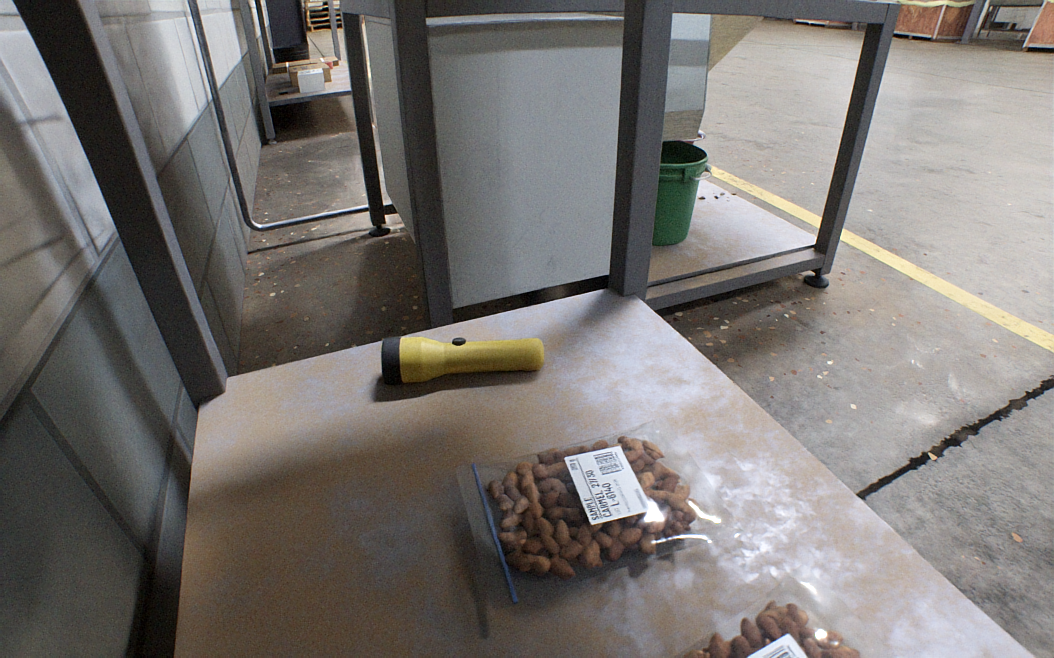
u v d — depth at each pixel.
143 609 0.399
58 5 0.345
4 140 0.358
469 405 0.549
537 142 0.849
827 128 2.739
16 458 0.296
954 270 1.356
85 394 0.398
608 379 0.582
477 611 0.365
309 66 2.911
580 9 0.714
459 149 0.805
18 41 0.404
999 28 12.717
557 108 0.832
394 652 0.338
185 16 1.115
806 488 0.450
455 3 0.649
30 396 0.327
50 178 0.411
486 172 0.842
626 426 0.522
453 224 0.865
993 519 0.697
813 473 0.464
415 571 0.392
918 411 0.895
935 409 0.898
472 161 0.823
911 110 3.366
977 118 3.249
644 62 0.561
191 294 0.511
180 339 0.512
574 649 0.342
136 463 0.460
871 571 0.378
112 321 0.481
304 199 1.811
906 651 0.326
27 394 0.324
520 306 1.204
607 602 0.370
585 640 0.347
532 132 0.837
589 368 0.598
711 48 1.224
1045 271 1.356
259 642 0.339
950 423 0.866
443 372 0.569
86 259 0.450
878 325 1.130
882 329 1.117
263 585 0.376
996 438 0.831
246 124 1.997
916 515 0.712
